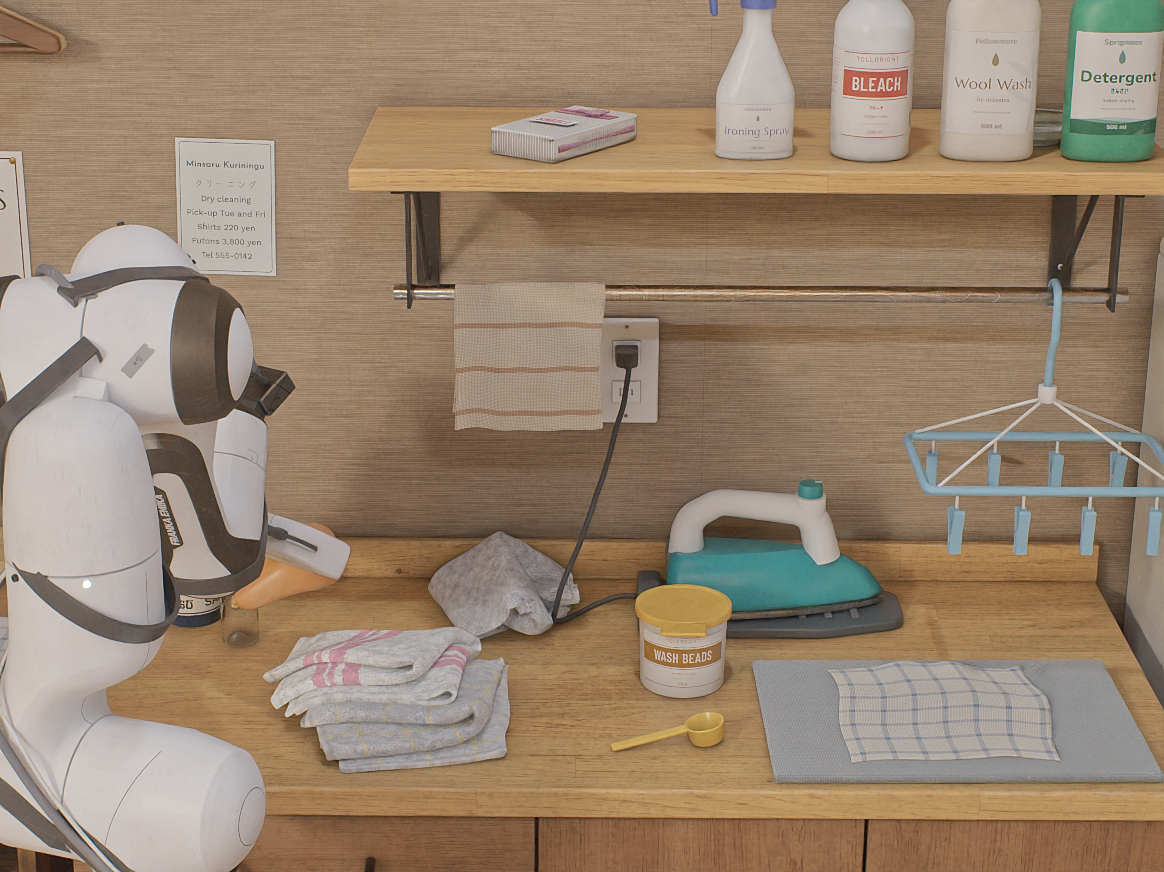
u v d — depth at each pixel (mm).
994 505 2478
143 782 1587
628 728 2143
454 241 2383
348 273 2396
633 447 2459
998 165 2072
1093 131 2072
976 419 2444
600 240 2381
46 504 1526
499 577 2337
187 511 1861
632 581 2482
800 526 2353
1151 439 2259
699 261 2388
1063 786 2035
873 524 2487
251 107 2337
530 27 2307
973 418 2235
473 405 2182
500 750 2076
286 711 2131
